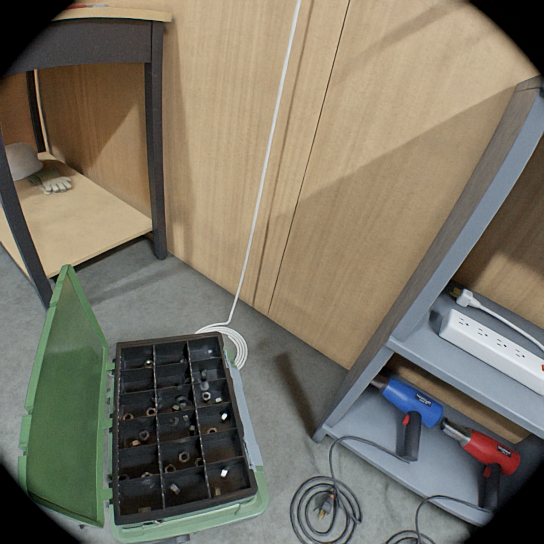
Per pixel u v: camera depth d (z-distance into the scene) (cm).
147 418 48.2
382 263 75.0
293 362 99.3
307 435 81.1
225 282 117.8
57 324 36.2
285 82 67.1
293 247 89.3
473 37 43.2
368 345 80.8
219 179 93.7
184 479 45.2
